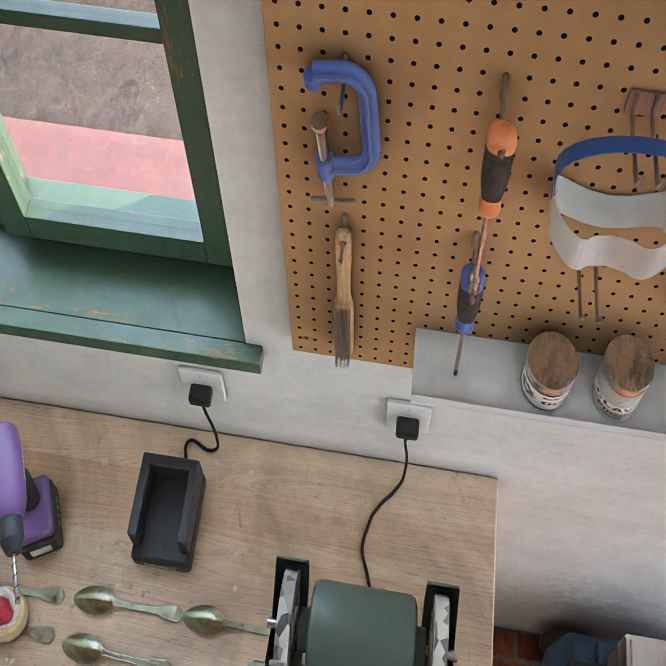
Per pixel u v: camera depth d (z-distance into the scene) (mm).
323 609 1332
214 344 1425
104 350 1526
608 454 1526
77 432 1713
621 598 2086
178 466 1589
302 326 1313
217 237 1385
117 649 1542
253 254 1230
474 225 1067
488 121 930
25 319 1447
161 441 1703
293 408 1583
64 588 1587
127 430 1714
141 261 1491
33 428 1717
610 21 809
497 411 1202
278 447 1696
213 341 1427
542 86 881
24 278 1479
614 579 1995
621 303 1142
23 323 1444
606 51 836
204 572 1597
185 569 1576
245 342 1427
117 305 1456
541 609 2247
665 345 1200
